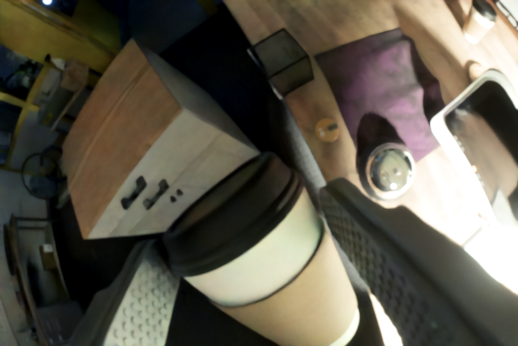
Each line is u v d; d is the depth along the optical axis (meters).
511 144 0.124
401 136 0.306
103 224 0.785
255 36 0.441
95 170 0.763
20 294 1.268
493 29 0.220
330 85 0.363
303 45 0.396
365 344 0.899
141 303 0.054
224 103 1.515
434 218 0.265
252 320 0.068
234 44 1.583
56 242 2.340
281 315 0.065
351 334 0.082
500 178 0.157
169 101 0.652
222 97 1.530
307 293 0.066
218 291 0.064
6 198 1.764
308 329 0.069
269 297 0.063
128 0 2.655
